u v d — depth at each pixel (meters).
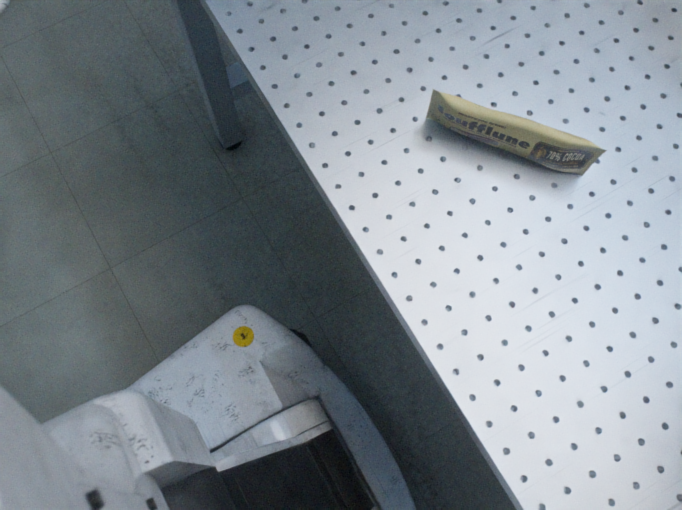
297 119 0.649
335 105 0.654
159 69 1.504
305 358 0.939
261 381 0.907
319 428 0.830
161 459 0.323
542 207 0.621
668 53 0.677
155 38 1.531
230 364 0.914
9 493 0.121
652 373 0.571
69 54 1.515
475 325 0.584
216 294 1.335
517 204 0.621
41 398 1.266
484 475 1.227
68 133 1.449
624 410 0.561
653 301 0.592
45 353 1.293
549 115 0.652
